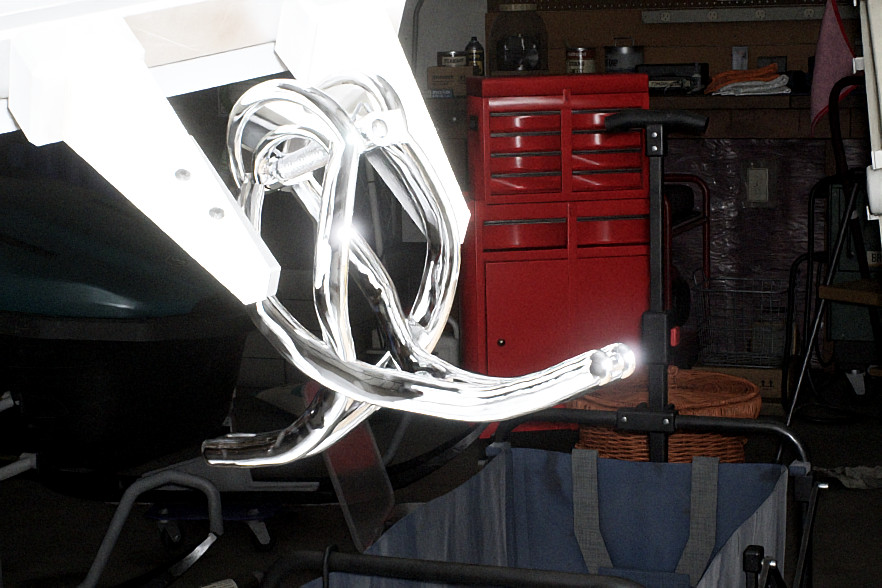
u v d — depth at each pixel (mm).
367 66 316
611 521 2776
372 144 283
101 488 4413
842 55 5146
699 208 6313
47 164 5592
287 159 300
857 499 4569
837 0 6030
